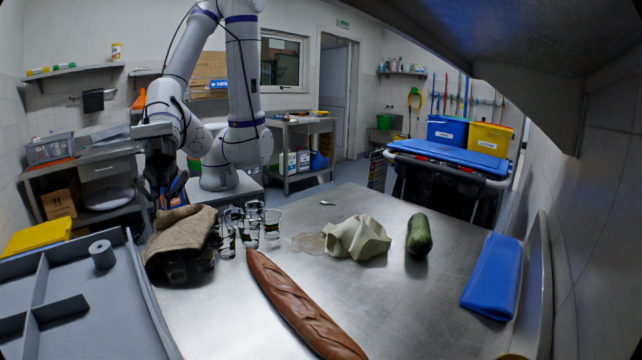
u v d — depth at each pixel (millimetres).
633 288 66
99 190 1734
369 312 348
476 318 309
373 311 349
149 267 382
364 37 3794
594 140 204
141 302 250
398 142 1017
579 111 263
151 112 481
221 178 1065
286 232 569
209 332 291
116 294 250
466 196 780
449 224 608
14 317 123
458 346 266
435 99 3787
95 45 1368
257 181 2505
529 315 228
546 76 295
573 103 268
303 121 2649
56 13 986
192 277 397
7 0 499
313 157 3233
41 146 1028
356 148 4391
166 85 527
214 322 310
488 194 720
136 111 1650
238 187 1114
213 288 379
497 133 897
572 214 249
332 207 700
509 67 342
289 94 3073
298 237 551
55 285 221
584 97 247
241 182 1174
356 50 3832
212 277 405
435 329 303
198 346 265
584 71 214
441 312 334
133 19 1532
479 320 304
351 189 831
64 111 1333
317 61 3230
